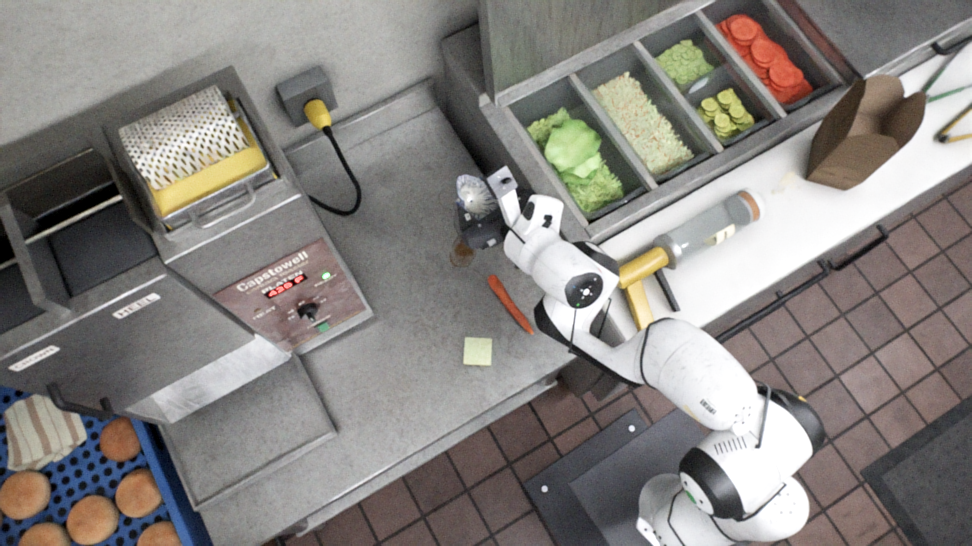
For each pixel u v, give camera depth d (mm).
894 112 1346
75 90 1119
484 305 1541
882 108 1363
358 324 1524
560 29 1363
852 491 2145
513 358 1502
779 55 1578
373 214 1611
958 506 2121
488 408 1467
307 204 947
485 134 1529
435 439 1444
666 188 1412
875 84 1319
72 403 981
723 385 889
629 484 1554
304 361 1496
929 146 1513
